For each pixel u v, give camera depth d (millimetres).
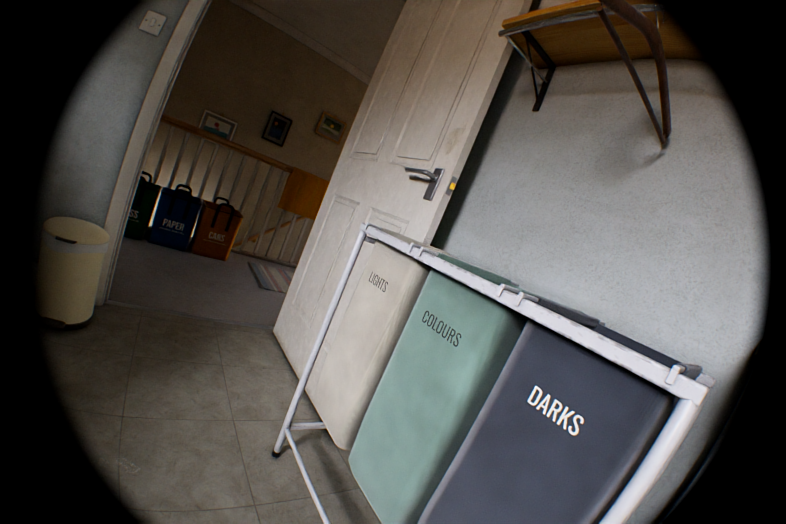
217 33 3007
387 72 1496
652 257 667
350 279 1289
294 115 3715
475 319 553
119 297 1386
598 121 835
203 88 3122
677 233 637
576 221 825
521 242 938
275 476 873
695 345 564
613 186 769
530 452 421
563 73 955
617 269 720
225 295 1952
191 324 1467
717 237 573
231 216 2486
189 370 1153
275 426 1076
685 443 526
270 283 2506
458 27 1160
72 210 1097
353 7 2588
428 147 1120
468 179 1167
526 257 913
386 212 1211
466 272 554
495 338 528
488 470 458
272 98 3524
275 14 3144
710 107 613
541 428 420
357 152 1515
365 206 1333
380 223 1226
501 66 970
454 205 1189
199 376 1148
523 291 516
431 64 1234
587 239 792
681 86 674
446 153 1040
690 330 578
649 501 536
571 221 836
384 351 734
